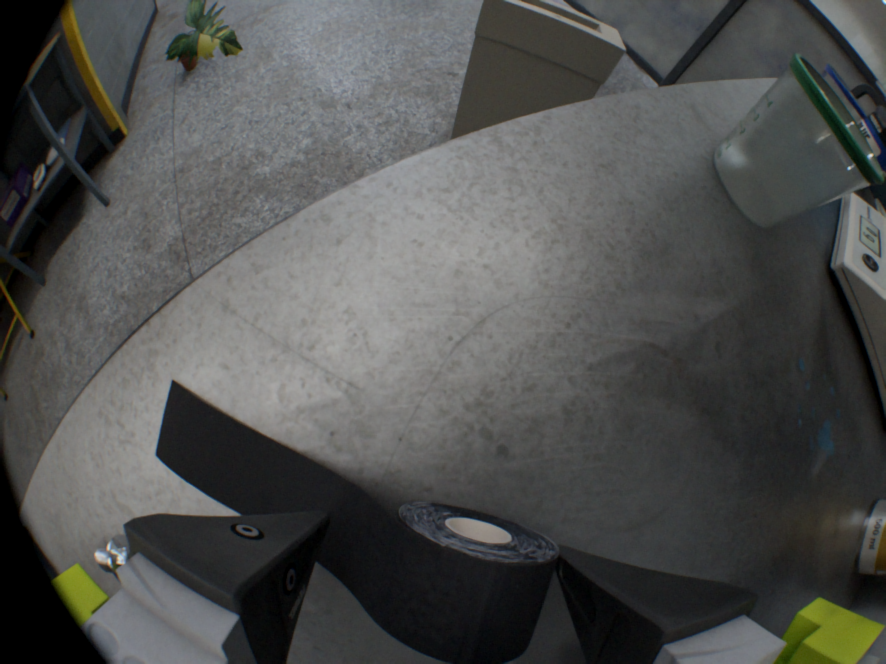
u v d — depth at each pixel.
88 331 0.503
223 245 0.833
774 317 0.182
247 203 0.895
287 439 0.091
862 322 0.216
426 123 1.201
